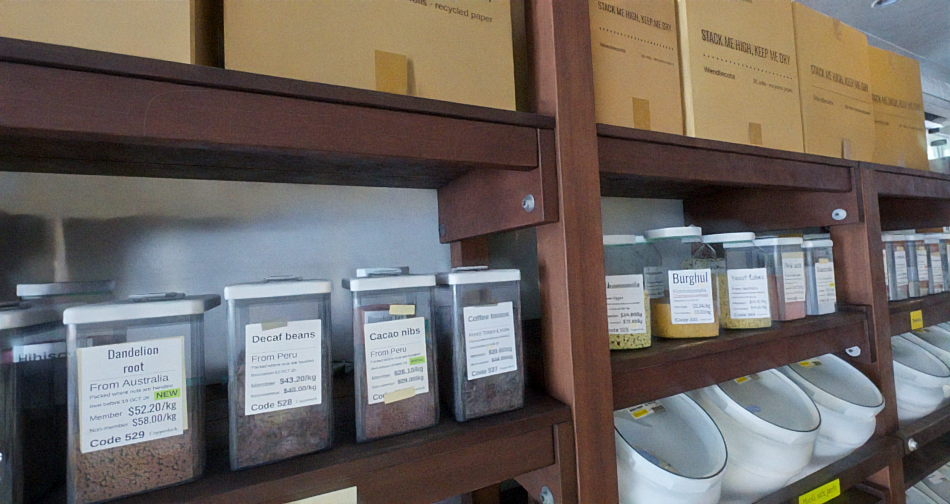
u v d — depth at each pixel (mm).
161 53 455
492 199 829
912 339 1350
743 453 836
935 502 1260
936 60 2629
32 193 810
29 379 430
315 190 1043
